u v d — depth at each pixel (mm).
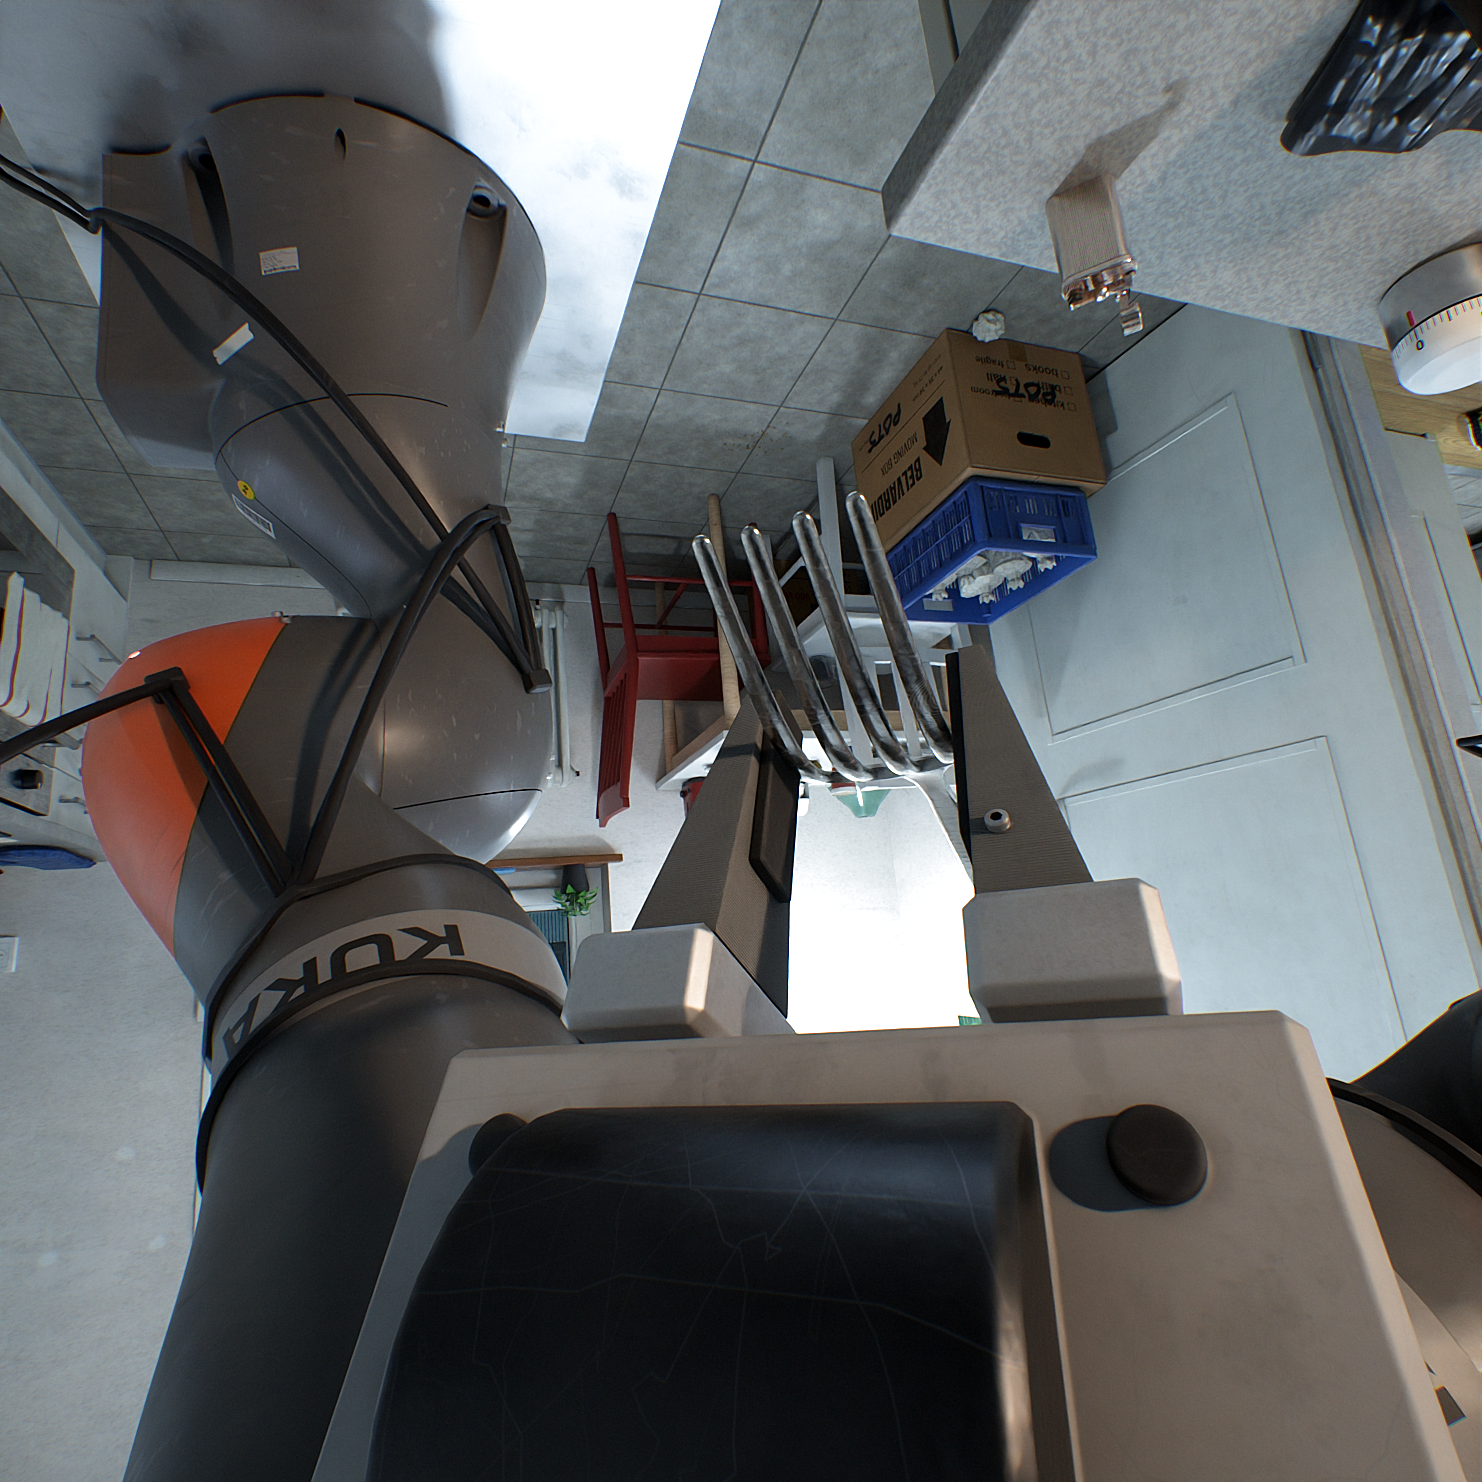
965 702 111
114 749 389
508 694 484
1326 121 366
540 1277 51
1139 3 329
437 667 460
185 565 2512
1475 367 480
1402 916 1401
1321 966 1514
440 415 496
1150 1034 62
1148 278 475
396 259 486
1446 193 434
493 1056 84
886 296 1702
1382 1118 306
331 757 390
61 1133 2093
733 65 1225
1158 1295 52
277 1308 180
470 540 439
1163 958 73
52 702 1677
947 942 2742
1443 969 1347
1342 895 1485
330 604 2634
